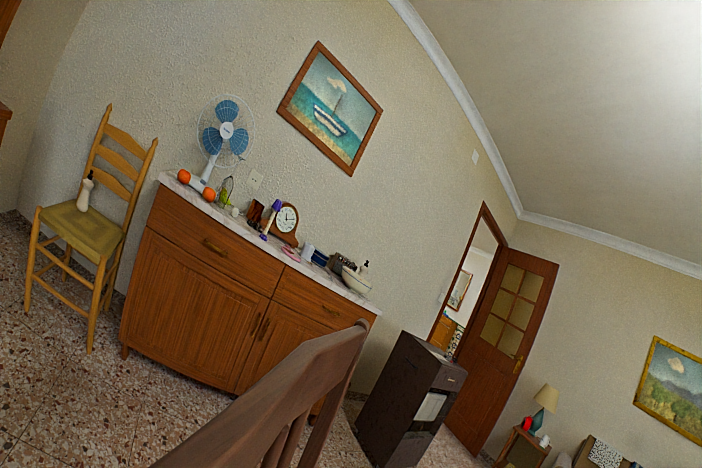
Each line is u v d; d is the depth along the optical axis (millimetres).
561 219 2336
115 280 1049
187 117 1128
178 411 884
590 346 1671
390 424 1404
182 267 909
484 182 2408
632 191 1182
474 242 5337
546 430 1722
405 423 1328
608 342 1510
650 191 1002
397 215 1911
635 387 1102
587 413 1436
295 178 1490
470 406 2389
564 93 1219
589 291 1868
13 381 284
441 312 2407
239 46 1178
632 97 766
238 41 1168
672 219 901
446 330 5221
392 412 1434
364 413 1604
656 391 902
